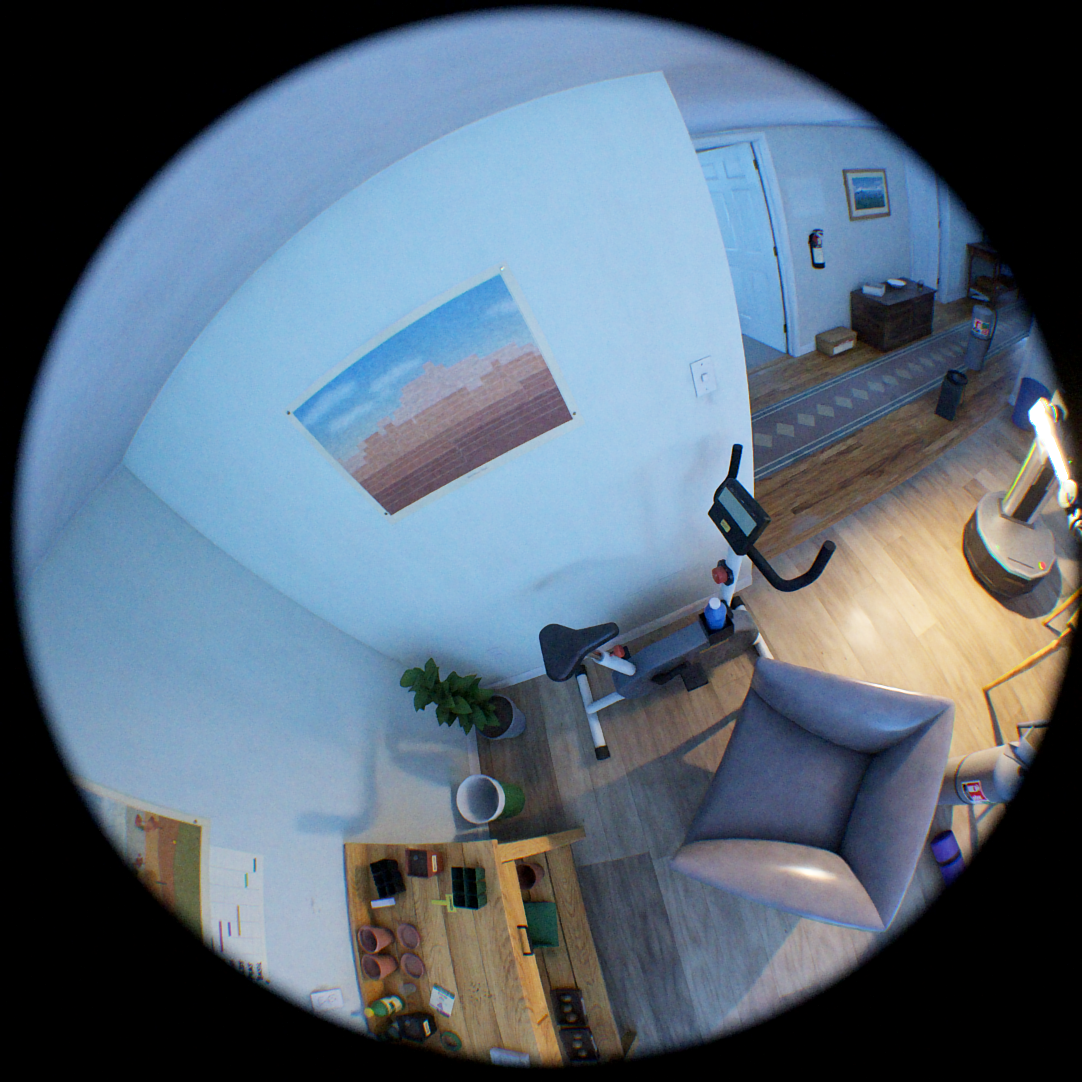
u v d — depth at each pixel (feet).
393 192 1.571
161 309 0.962
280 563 3.557
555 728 5.860
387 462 3.030
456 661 5.765
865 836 1.782
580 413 3.091
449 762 5.296
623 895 3.633
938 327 6.890
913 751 1.902
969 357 5.384
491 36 0.483
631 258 2.191
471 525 3.766
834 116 2.440
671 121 1.394
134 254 0.480
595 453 3.430
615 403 3.083
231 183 0.603
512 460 3.311
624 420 3.224
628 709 5.564
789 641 5.009
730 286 2.402
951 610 3.681
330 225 1.606
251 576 3.508
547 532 4.054
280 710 3.096
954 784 1.895
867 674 4.041
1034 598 2.651
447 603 4.613
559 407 3.012
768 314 8.887
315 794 2.889
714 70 1.060
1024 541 2.724
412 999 1.546
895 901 1.092
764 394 8.619
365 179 1.430
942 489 4.753
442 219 1.790
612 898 3.651
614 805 4.639
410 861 2.516
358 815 3.207
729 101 1.945
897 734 2.121
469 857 2.583
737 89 1.500
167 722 1.828
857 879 1.526
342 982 1.449
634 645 6.237
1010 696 2.328
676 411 3.242
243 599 3.274
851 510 5.670
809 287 7.373
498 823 5.067
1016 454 3.849
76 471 1.151
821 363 8.378
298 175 0.893
